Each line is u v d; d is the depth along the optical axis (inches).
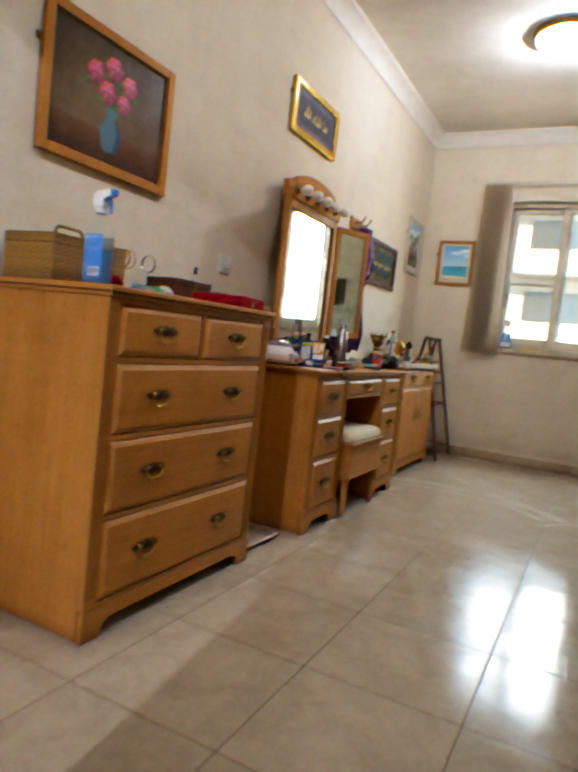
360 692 62.77
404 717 59.32
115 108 84.21
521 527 132.37
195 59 98.38
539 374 206.33
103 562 67.23
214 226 108.78
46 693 56.98
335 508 131.31
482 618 83.86
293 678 64.00
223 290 113.87
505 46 151.84
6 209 72.04
